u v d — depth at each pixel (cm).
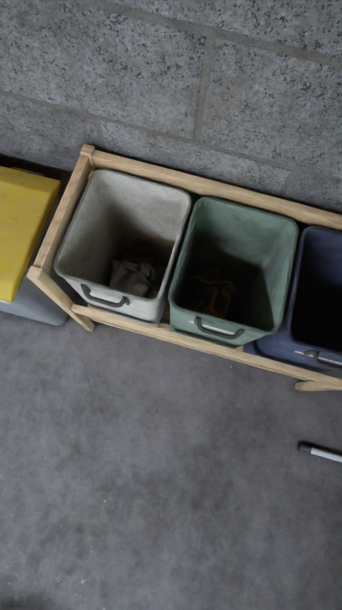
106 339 126.5
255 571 108.0
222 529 110.9
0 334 125.4
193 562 108.0
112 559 107.4
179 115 65.0
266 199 77.3
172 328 100.3
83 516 110.4
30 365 122.8
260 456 117.5
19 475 112.9
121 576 106.3
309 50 47.7
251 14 45.4
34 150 89.2
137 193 85.0
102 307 96.8
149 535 109.6
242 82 55.0
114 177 81.4
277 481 115.5
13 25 56.6
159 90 60.9
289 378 125.2
